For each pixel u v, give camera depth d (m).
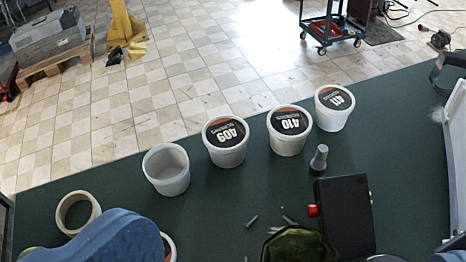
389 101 0.616
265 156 0.535
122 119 1.790
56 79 2.208
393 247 0.389
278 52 2.191
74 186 0.509
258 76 1.994
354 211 0.379
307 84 1.908
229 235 0.435
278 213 0.455
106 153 1.603
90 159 1.578
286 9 2.744
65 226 0.449
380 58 2.102
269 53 2.187
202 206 0.473
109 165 0.542
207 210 0.467
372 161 0.508
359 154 0.522
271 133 0.499
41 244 0.421
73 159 1.584
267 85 1.921
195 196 0.487
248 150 0.548
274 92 1.869
